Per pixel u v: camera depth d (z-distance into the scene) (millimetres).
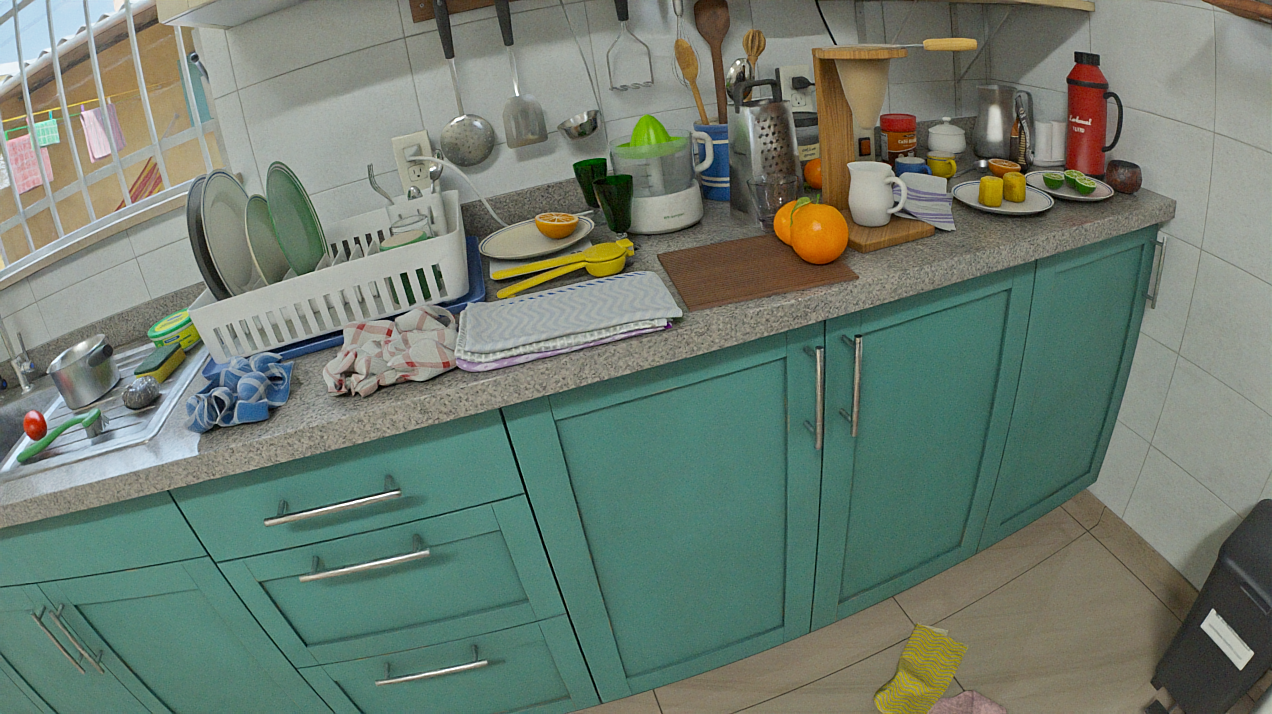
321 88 1040
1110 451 1269
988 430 1063
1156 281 1007
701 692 1205
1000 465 1126
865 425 962
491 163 1196
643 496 899
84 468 642
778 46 1233
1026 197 987
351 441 691
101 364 857
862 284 784
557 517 866
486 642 946
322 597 836
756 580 1057
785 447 932
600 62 1164
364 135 1103
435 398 697
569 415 799
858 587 1165
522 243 1056
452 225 1146
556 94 1170
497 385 710
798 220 813
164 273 1084
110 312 1071
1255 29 576
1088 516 1359
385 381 710
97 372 846
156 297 1097
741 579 1044
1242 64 644
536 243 1043
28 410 943
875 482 1031
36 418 727
